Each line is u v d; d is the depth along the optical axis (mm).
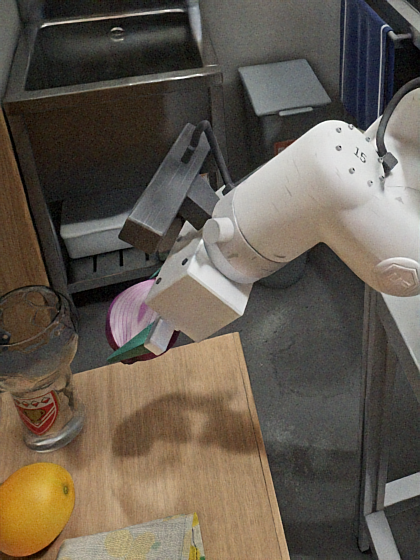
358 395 1447
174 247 554
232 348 723
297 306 1669
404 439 1358
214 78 1392
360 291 1717
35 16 1605
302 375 1490
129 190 1696
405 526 1209
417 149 546
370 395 948
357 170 457
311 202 454
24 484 527
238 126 1993
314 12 1902
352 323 1623
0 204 1311
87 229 1562
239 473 601
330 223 461
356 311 1657
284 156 479
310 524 1209
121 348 550
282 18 1876
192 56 1686
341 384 1471
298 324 1618
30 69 1403
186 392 674
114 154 1405
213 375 692
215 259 502
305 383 1472
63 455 613
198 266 492
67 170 1385
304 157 458
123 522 562
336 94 2060
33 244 1379
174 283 490
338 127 470
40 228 1422
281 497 1251
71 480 553
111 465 606
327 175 446
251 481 595
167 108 1397
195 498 581
